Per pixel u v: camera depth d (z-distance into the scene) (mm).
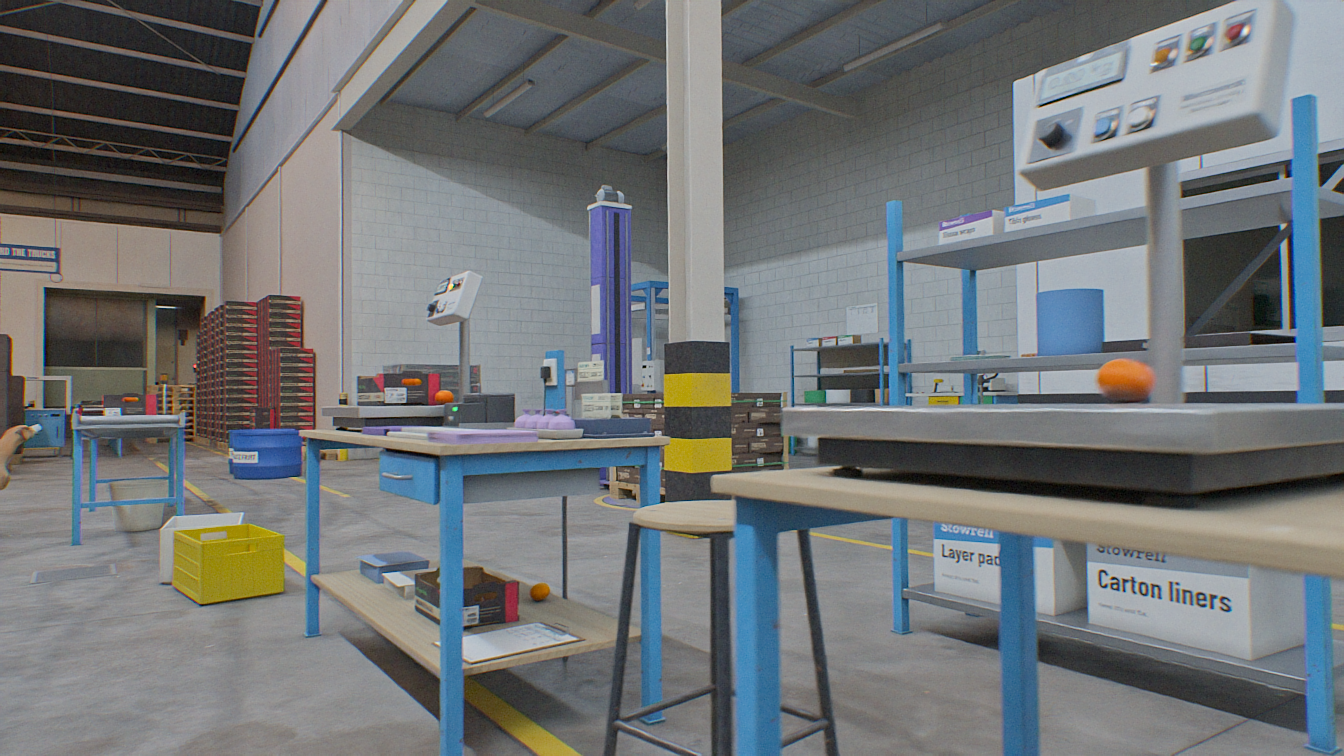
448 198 13844
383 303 13217
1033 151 1185
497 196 14321
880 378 11489
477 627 2355
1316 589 2040
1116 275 5194
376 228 13187
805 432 1042
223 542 3637
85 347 27812
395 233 13349
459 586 1952
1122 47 1130
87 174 22195
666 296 16194
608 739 1663
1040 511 718
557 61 11790
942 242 3136
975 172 10994
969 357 2967
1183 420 685
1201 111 1007
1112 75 1122
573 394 10531
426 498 2027
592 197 15346
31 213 21582
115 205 22812
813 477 1044
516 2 9639
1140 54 1104
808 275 13506
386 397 2875
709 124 5362
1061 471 802
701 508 1710
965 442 855
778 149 14111
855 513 1156
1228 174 4745
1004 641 1375
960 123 11188
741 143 14906
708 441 5263
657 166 16155
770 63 11774
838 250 12973
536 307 14670
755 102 13148
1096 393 5262
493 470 2010
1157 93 1064
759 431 7174
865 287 12520
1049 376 5546
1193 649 2304
